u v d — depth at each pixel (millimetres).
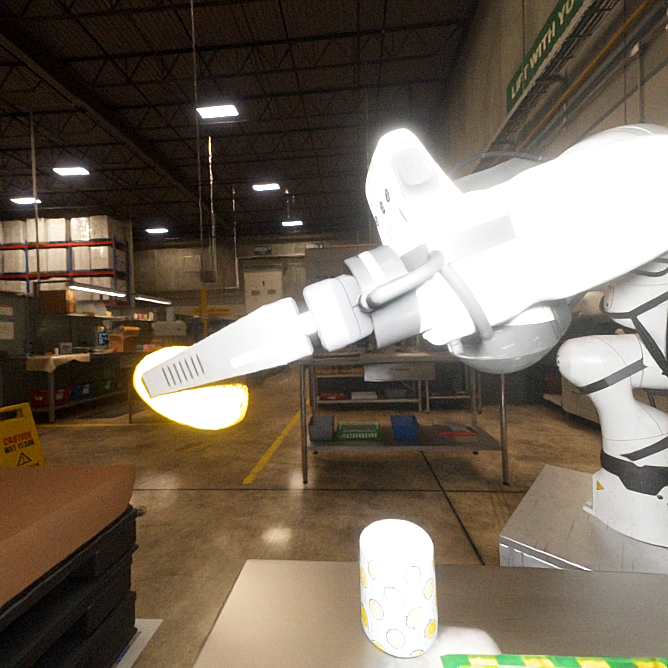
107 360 5637
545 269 182
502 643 321
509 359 283
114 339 5739
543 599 371
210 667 307
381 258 191
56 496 975
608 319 3830
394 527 370
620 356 640
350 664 304
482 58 7486
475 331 204
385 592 314
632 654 311
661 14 3251
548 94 5033
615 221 175
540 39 5221
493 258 173
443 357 2201
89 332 5969
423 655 311
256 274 22615
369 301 152
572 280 191
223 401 190
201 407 181
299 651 318
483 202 183
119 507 1110
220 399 189
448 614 354
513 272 175
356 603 371
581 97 4328
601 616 350
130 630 1173
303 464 2317
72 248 19221
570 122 4543
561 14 4713
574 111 4462
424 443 2349
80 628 998
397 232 208
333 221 22276
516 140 6011
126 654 1115
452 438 2443
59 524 894
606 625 340
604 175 177
